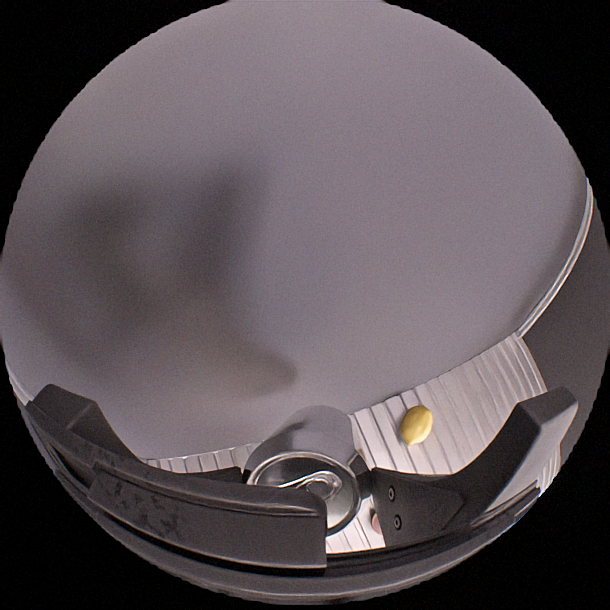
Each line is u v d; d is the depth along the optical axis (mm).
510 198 158
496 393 464
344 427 161
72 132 52
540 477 298
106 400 193
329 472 112
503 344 530
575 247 306
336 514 106
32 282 86
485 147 117
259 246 130
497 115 99
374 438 438
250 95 76
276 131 90
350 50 68
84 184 73
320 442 122
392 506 88
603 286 225
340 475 111
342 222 135
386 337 258
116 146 70
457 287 232
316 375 273
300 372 255
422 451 426
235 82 70
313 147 100
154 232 104
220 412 278
